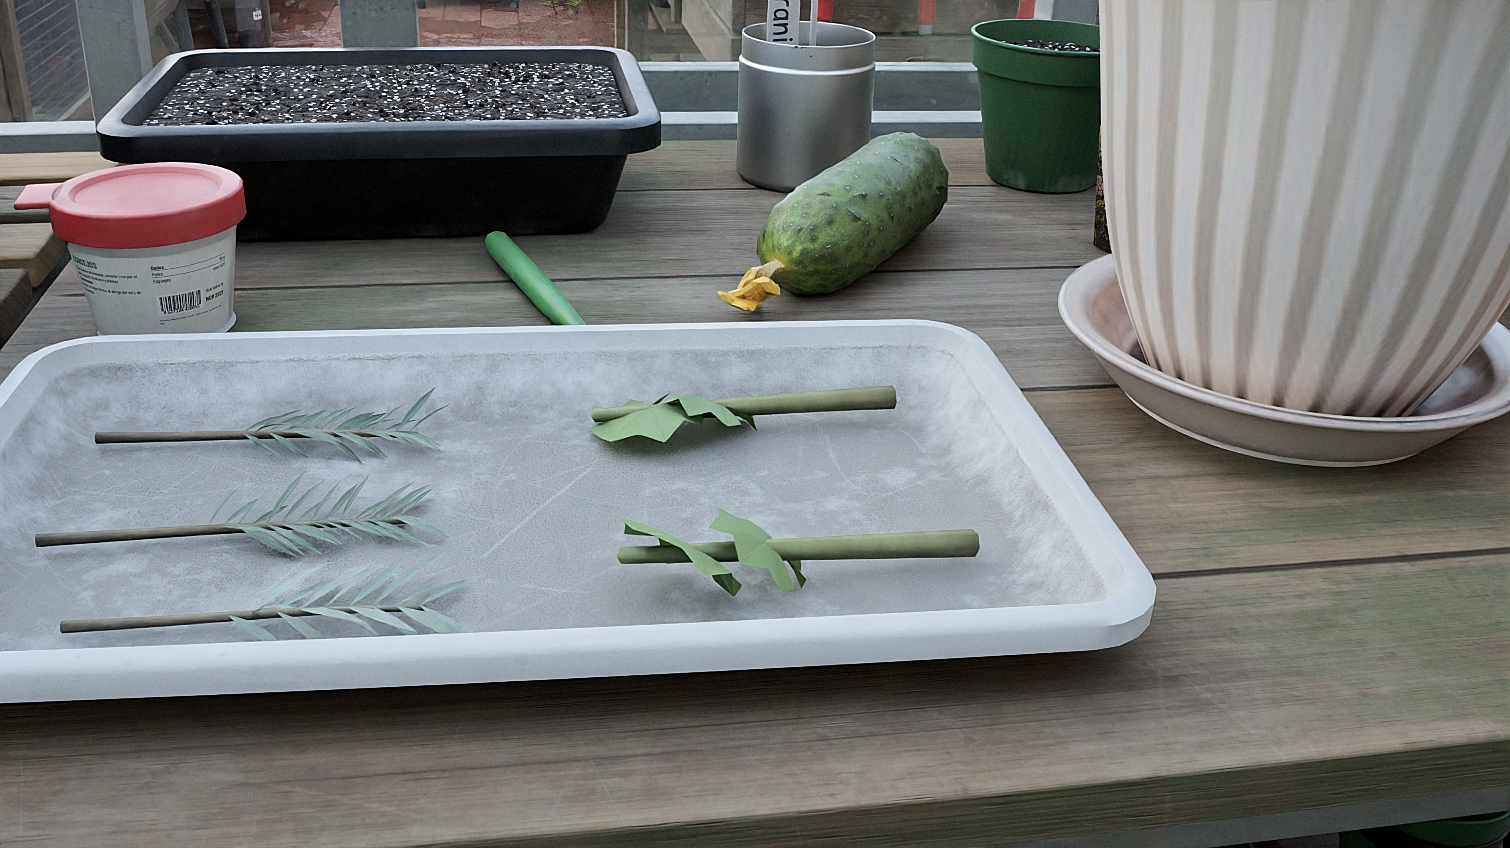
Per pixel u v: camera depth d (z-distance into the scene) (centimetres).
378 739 31.7
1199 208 42.4
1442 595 38.8
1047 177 71.8
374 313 54.5
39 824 28.7
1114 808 31.8
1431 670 35.5
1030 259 63.1
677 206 68.2
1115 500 43.1
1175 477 44.6
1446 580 39.5
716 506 37.6
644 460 44.0
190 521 39.6
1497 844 90.9
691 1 254.1
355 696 33.0
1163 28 41.1
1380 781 33.0
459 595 36.8
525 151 59.0
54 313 53.5
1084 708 33.7
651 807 30.0
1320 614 37.7
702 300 57.0
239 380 45.6
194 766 30.5
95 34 75.0
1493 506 43.6
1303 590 38.8
